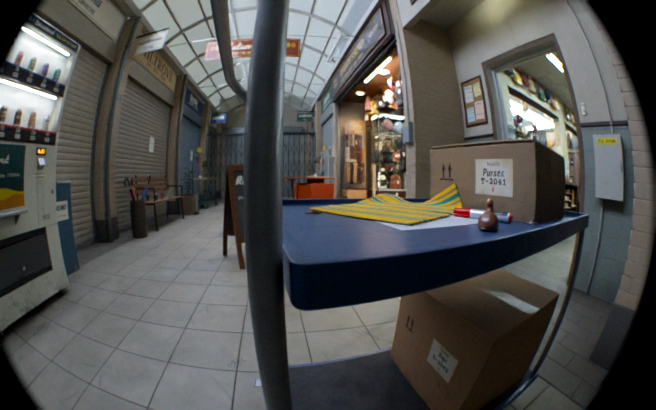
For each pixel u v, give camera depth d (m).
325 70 6.002
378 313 1.335
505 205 0.400
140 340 0.860
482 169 0.459
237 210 2.122
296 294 0.156
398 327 0.684
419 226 0.352
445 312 0.477
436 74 2.468
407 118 2.572
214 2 0.220
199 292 1.530
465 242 0.189
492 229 0.290
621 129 0.464
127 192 3.312
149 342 0.869
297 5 3.588
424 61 2.430
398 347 0.667
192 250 2.516
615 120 0.508
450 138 2.567
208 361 0.849
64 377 0.360
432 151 0.626
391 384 0.575
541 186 0.329
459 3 1.755
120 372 0.589
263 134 0.146
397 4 2.298
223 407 0.597
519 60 1.497
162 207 4.834
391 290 0.169
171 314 1.181
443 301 0.503
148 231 3.296
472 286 0.557
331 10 3.492
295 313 1.358
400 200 0.693
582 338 0.492
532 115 4.577
